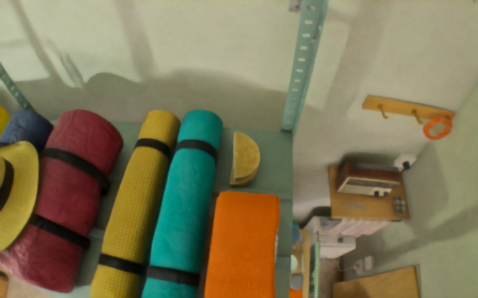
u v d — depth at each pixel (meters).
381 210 1.022
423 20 0.484
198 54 0.722
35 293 1.612
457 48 0.508
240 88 0.823
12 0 0.511
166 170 0.648
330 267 1.752
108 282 0.434
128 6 0.589
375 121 0.856
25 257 0.370
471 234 0.567
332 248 1.450
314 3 0.404
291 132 0.747
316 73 0.723
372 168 0.921
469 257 0.547
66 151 0.509
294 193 1.479
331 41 0.618
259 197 0.507
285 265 0.534
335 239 1.447
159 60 0.754
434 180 0.841
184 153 0.589
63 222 0.455
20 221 0.401
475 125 0.600
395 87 0.702
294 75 0.563
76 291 0.505
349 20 0.552
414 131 0.858
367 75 0.690
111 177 0.674
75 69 0.806
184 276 0.443
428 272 0.765
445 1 0.409
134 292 0.463
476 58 0.502
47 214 0.433
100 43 0.703
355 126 0.899
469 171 0.626
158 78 0.822
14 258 0.361
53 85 0.887
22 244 0.380
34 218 0.417
